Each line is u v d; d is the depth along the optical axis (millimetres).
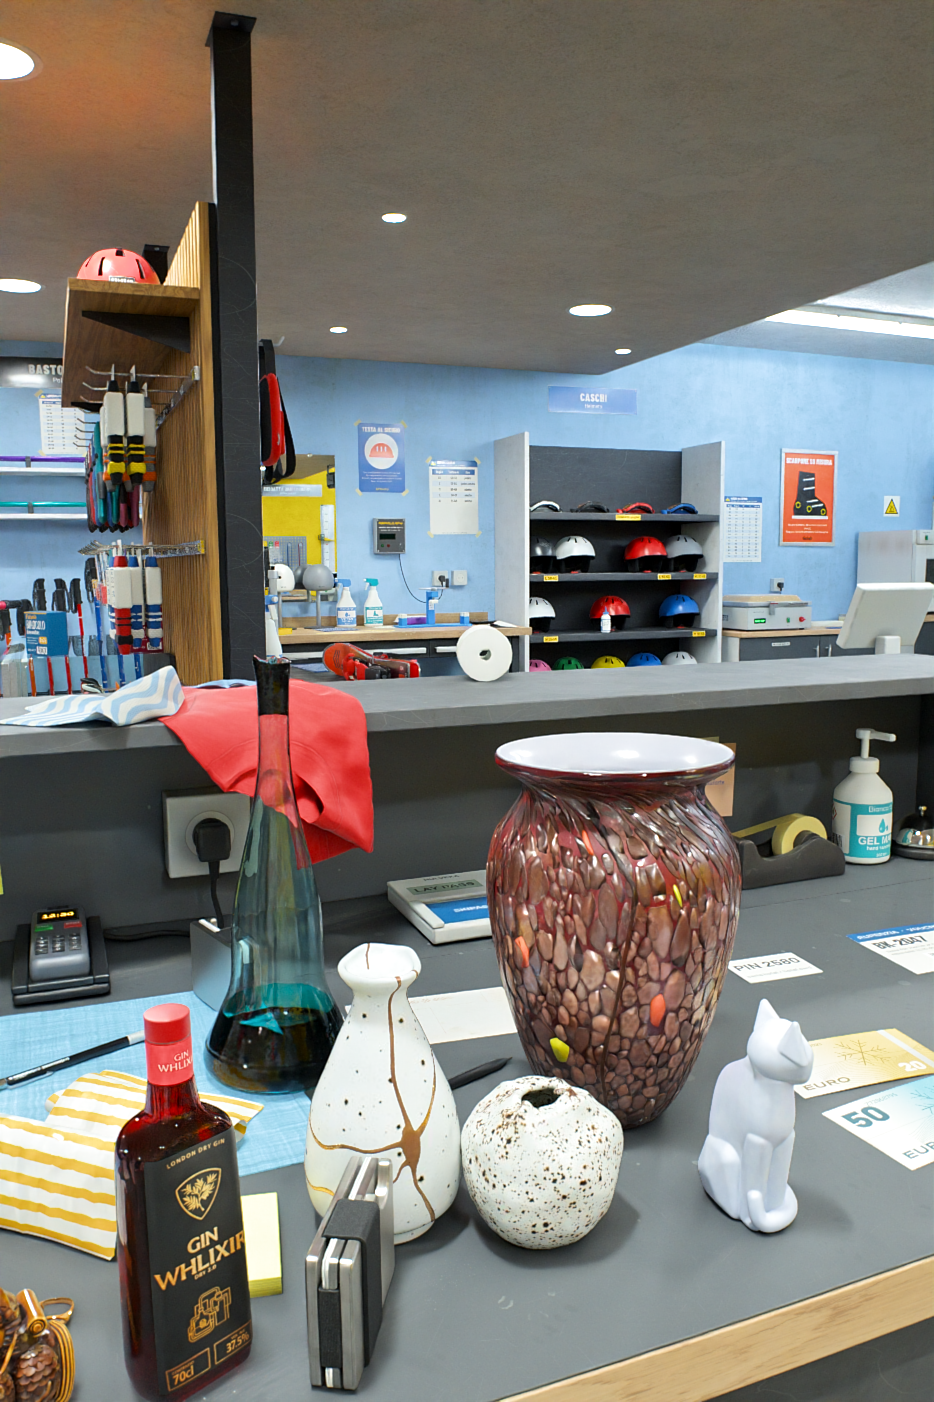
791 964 963
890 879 1221
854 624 3031
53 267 3852
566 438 6228
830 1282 533
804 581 6989
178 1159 447
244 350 2216
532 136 2717
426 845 1198
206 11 2064
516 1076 760
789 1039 547
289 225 3424
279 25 2127
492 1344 494
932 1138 665
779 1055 551
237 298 2198
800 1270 543
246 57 2146
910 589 3035
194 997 899
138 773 1071
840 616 7005
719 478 6170
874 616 3042
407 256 3793
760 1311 513
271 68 2318
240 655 2288
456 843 1211
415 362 5817
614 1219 590
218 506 2244
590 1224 551
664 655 6638
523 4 2056
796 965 961
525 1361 482
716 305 4547
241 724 899
